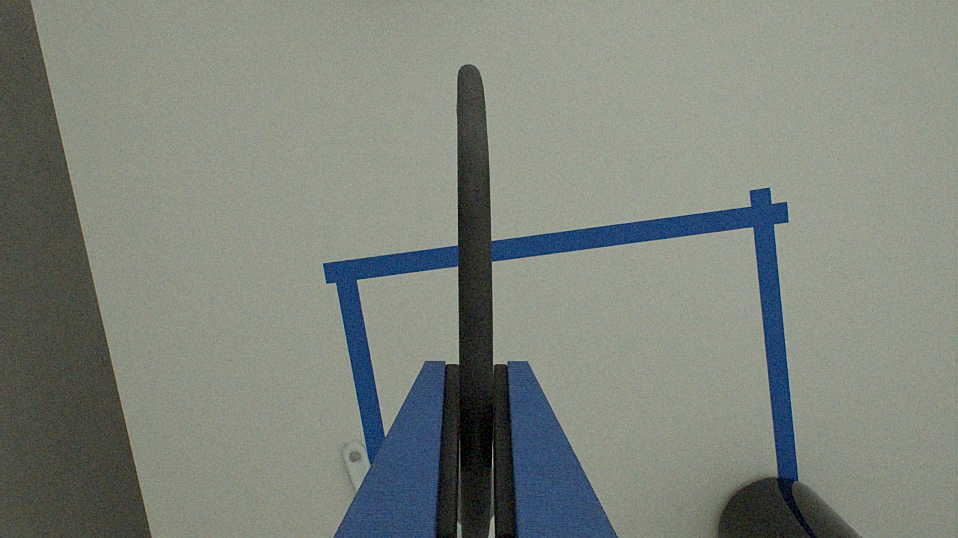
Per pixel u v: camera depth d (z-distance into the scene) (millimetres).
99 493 813
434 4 530
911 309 571
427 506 85
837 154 553
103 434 838
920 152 554
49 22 525
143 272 552
